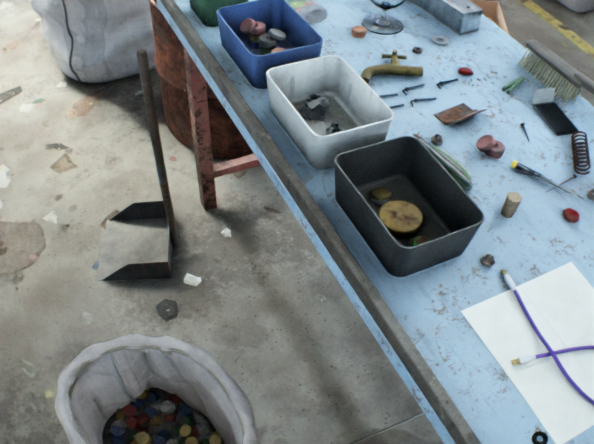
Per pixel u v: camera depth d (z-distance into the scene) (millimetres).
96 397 1159
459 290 872
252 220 1940
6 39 2608
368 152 942
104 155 2111
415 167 975
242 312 1723
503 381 777
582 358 797
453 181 893
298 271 1820
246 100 1131
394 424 1513
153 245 1860
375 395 1567
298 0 1345
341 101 1126
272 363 1622
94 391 1135
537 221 962
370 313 837
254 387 1573
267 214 1958
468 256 913
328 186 996
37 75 2417
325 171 1018
